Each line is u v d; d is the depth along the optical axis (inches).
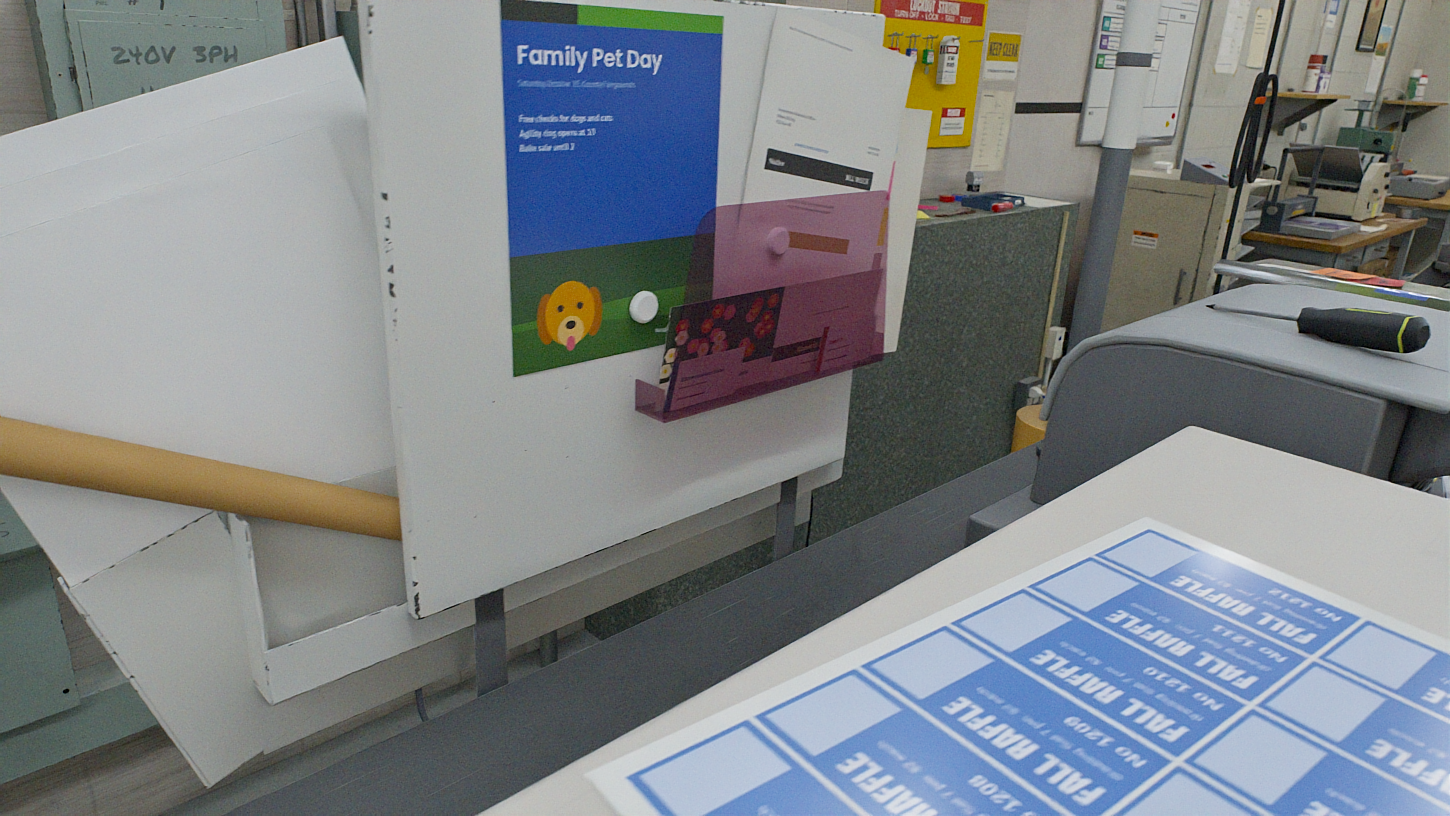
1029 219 126.41
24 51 59.60
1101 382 38.12
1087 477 39.42
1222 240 143.13
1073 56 147.38
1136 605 21.22
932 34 120.35
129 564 26.14
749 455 39.34
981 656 19.13
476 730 29.78
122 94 58.96
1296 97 198.18
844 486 113.96
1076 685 18.37
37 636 64.69
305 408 28.48
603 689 31.95
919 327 115.53
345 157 27.42
